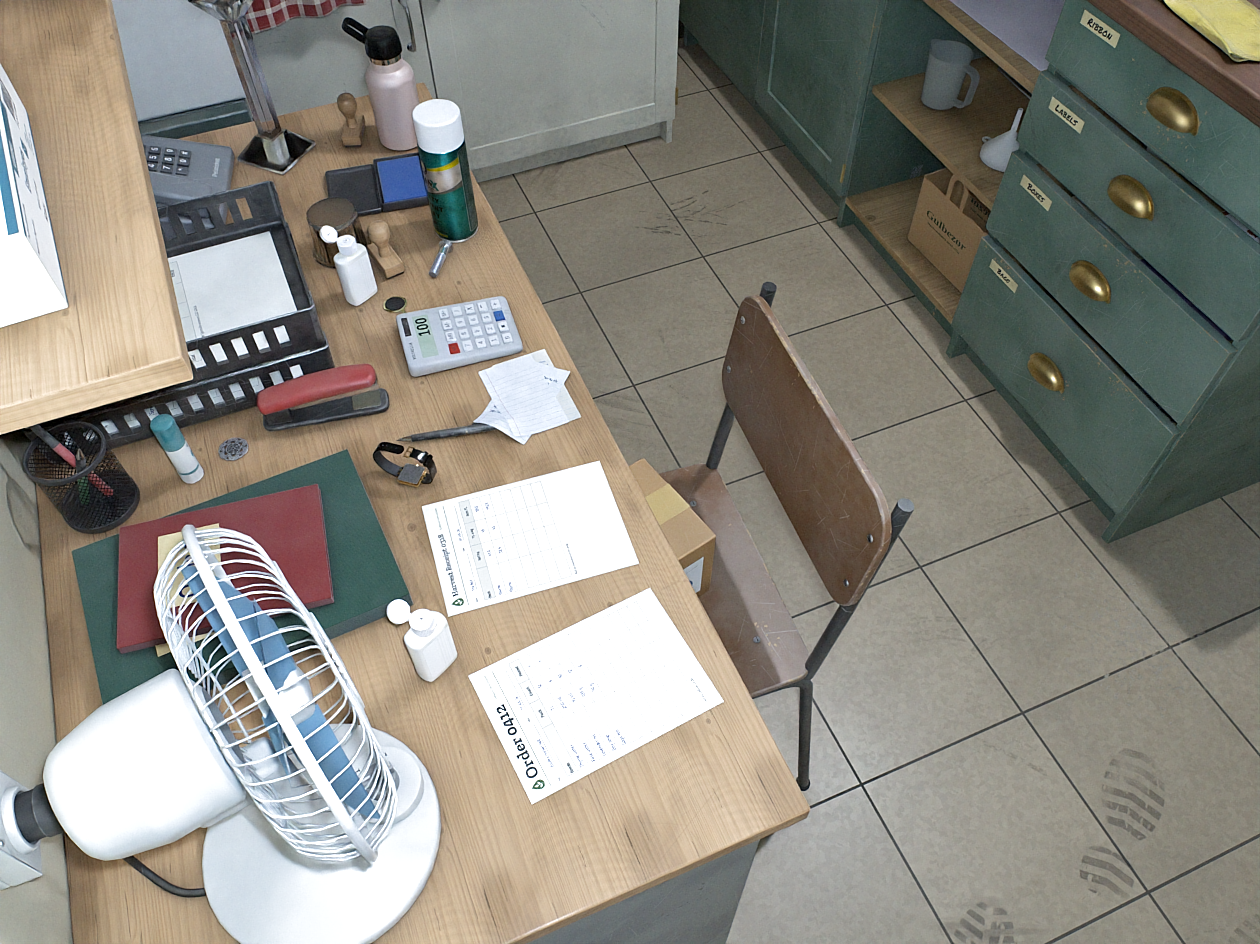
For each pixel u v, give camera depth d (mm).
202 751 638
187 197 1360
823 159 2488
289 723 580
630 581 1065
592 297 2409
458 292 1334
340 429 1192
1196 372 1610
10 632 948
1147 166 1570
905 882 1597
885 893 1587
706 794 927
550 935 926
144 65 1512
